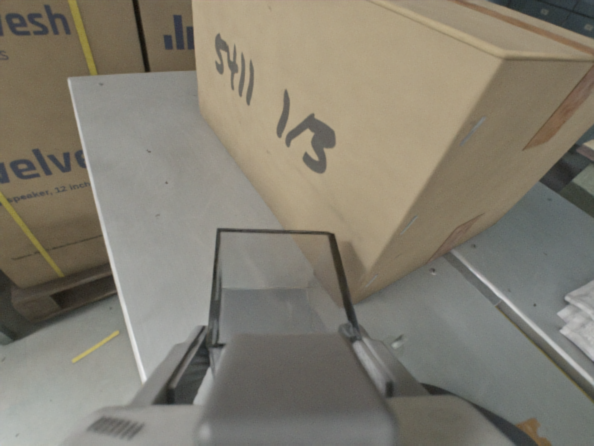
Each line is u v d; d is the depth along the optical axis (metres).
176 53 0.606
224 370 0.055
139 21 0.559
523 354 0.246
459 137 0.125
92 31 0.506
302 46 0.188
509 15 0.224
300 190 0.246
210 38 0.310
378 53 0.142
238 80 0.281
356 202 0.190
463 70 0.111
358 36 0.149
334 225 0.220
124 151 0.332
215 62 0.317
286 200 0.272
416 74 0.128
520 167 0.225
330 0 0.156
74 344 0.855
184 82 0.479
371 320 0.243
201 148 0.362
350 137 0.177
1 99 0.501
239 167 0.349
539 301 0.291
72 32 0.492
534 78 0.124
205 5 0.296
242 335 0.071
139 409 0.073
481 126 0.130
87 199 0.726
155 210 0.281
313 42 0.178
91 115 0.369
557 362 0.260
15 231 0.681
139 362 0.191
